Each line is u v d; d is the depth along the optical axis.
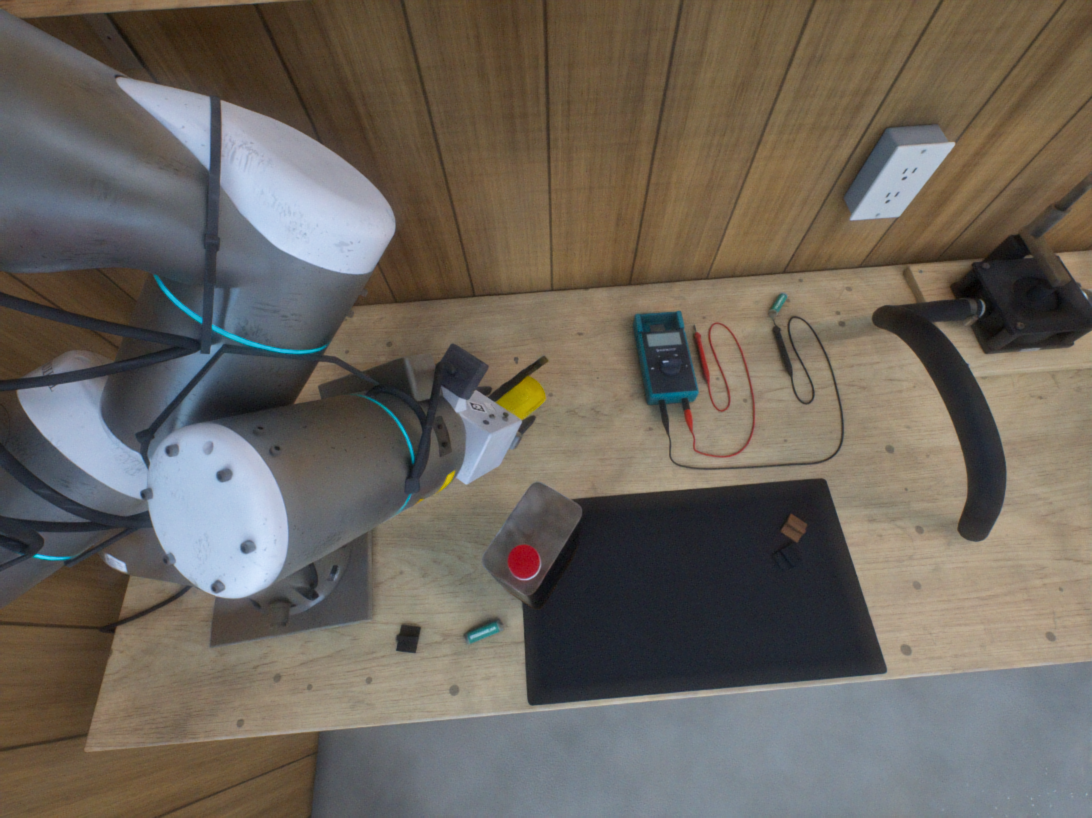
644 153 0.671
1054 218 0.748
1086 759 1.338
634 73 0.576
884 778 1.329
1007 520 0.717
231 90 0.558
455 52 0.541
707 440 0.777
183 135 0.225
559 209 0.744
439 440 0.388
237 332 0.271
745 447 0.769
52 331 0.718
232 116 0.241
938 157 0.660
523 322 0.877
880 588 0.682
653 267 0.875
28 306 0.226
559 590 0.687
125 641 0.671
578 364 0.839
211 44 0.516
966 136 0.687
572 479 0.755
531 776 1.344
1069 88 0.635
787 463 0.759
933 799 1.308
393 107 0.589
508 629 0.668
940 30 0.560
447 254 0.808
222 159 0.230
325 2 0.491
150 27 0.498
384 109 0.590
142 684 0.649
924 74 0.604
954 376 0.537
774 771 1.340
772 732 1.377
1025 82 0.623
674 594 0.682
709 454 0.764
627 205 0.747
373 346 0.861
